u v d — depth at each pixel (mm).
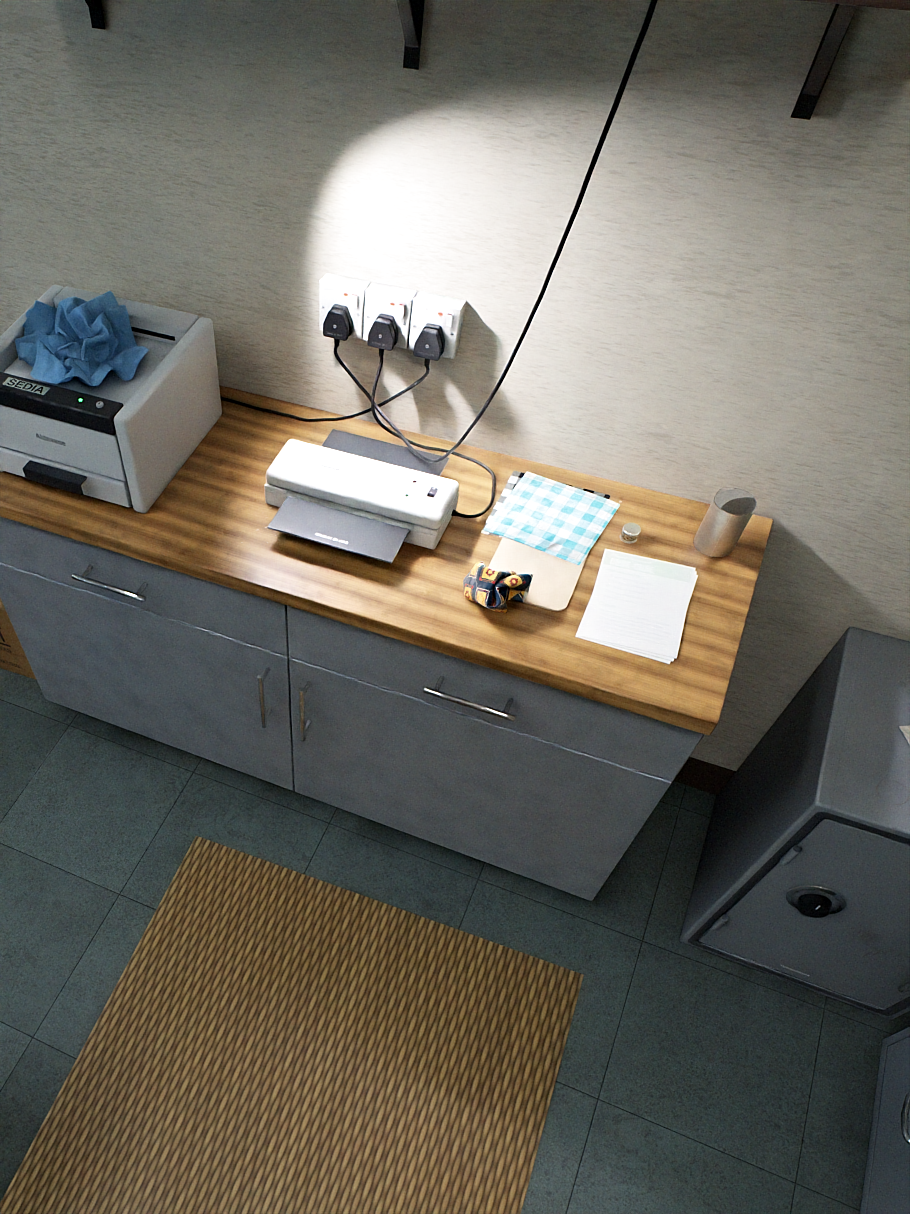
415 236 1398
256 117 1357
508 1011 1907
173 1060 1890
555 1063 1845
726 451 1462
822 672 1672
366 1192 1736
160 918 2063
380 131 1299
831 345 1272
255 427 1719
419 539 1506
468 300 1444
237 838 2168
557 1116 1794
